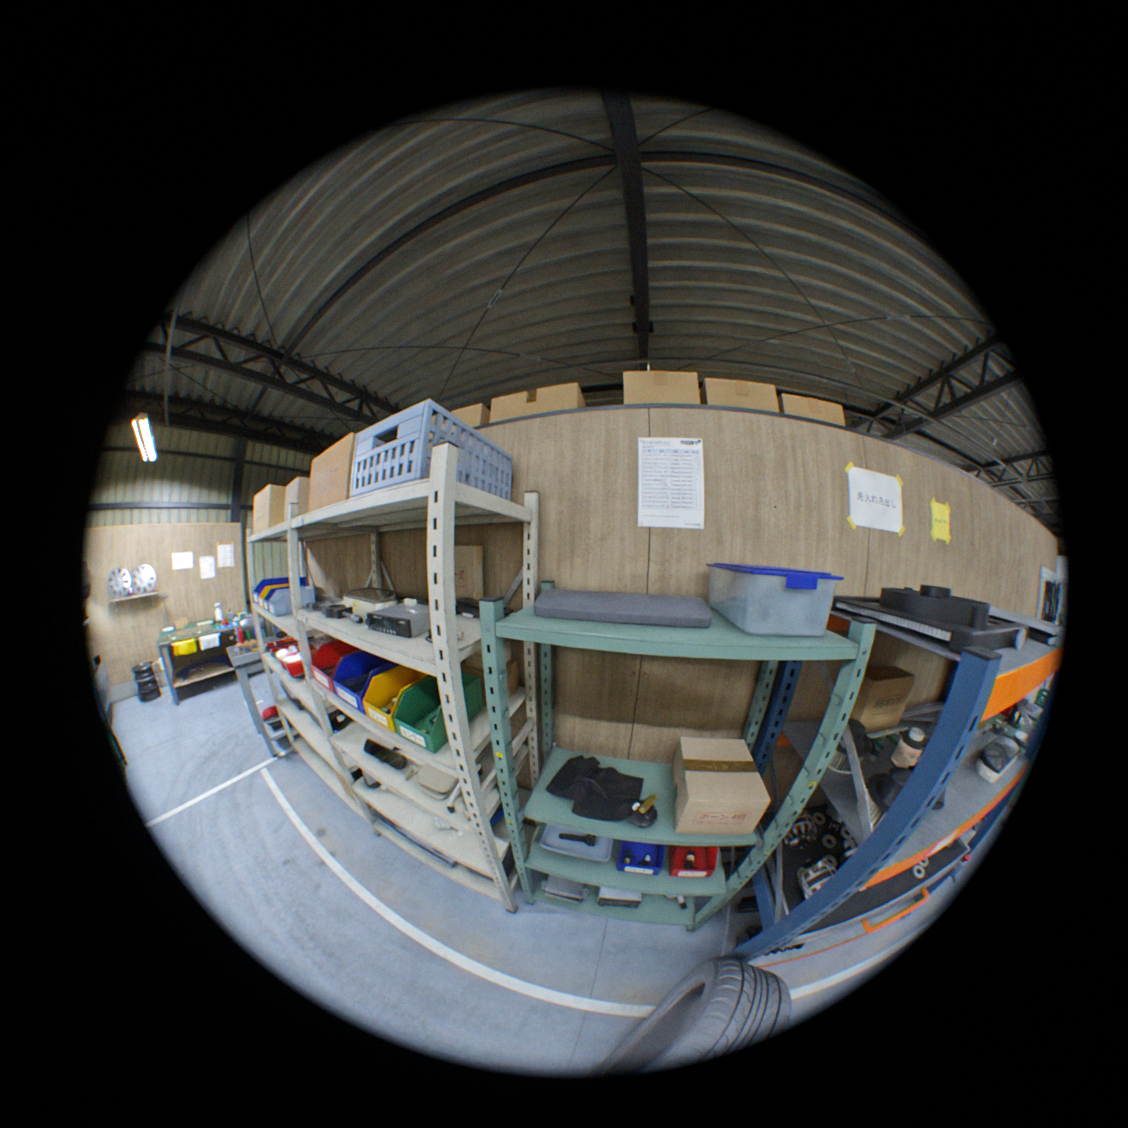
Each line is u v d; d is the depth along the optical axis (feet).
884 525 1.688
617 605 1.707
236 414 4.533
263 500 2.757
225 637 5.424
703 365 7.146
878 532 1.728
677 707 2.566
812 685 2.115
